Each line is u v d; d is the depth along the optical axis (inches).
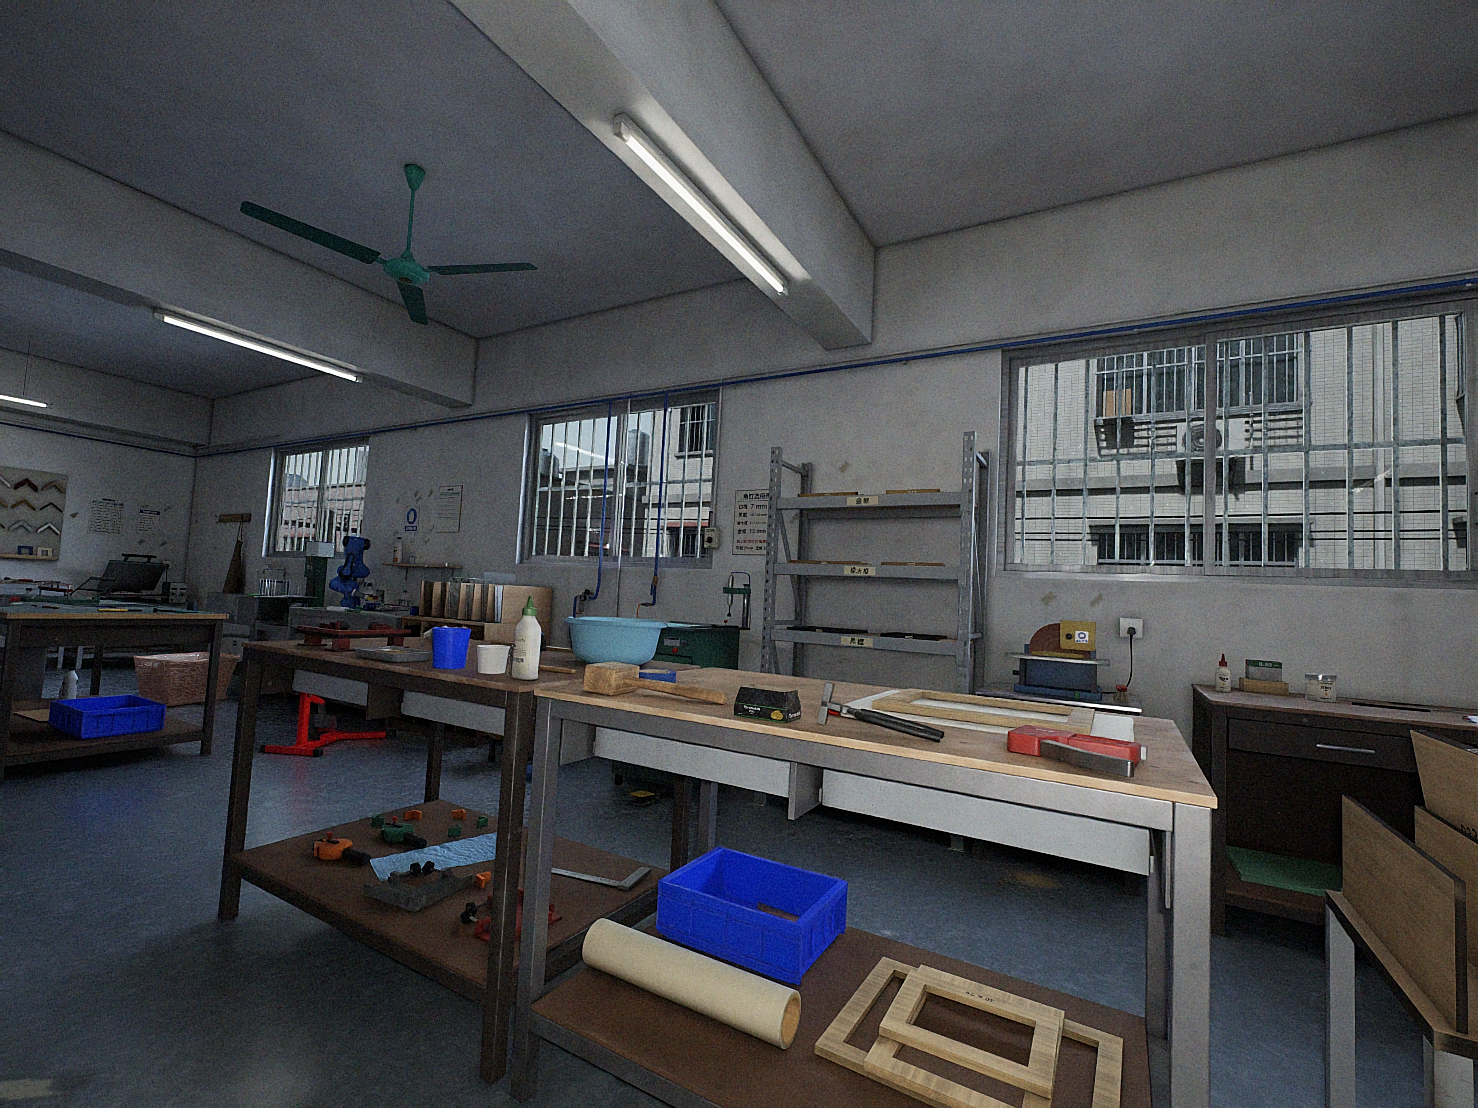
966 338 141.23
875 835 122.55
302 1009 64.79
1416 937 32.23
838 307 134.07
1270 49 94.88
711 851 75.42
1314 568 111.48
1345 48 94.07
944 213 138.22
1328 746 85.02
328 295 180.40
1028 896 99.54
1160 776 36.80
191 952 73.47
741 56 98.39
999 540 136.58
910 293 148.21
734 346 170.68
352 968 72.05
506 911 57.36
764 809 134.37
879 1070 47.46
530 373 208.29
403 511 235.73
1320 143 112.70
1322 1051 66.60
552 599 195.94
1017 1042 53.22
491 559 210.63
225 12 97.93
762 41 98.06
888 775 41.46
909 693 61.06
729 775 52.85
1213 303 119.62
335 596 253.02
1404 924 33.57
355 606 234.55
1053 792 36.81
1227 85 101.61
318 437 268.01
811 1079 47.87
